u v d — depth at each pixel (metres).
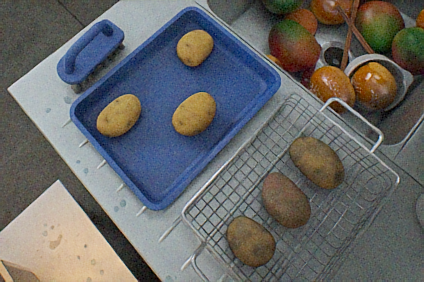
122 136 0.665
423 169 0.629
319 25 1.016
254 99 0.688
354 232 0.554
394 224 0.592
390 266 0.566
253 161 0.644
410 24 1.008
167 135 0.664
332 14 0.974
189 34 0.713
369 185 0.620
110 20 0.788
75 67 0.692
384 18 0.924
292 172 0.634
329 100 0.608
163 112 0.683
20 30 1.832
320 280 0.561
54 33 1.817
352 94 0.835
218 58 0.731
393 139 0.704
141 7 0.801
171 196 0.587
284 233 0.585
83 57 0.701
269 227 0.596
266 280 0.563
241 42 0.710
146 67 0.727
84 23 1.838
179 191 0.590
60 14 1.868
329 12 0.975
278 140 0.652
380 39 0.923
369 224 0.526
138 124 0.675
